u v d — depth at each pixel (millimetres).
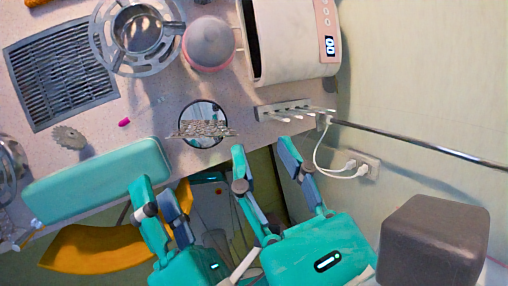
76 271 123
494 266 166
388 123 355
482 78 160
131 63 147
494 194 181
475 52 155
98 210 185
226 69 279
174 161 269
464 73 182
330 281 70
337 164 587
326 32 273
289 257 77
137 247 233
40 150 102
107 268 169
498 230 175
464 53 170
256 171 1218
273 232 131
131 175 185
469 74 176
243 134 342
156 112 227
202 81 261
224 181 875
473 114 191
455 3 145
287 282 67
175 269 87
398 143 349
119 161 170
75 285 446
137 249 229
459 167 235
